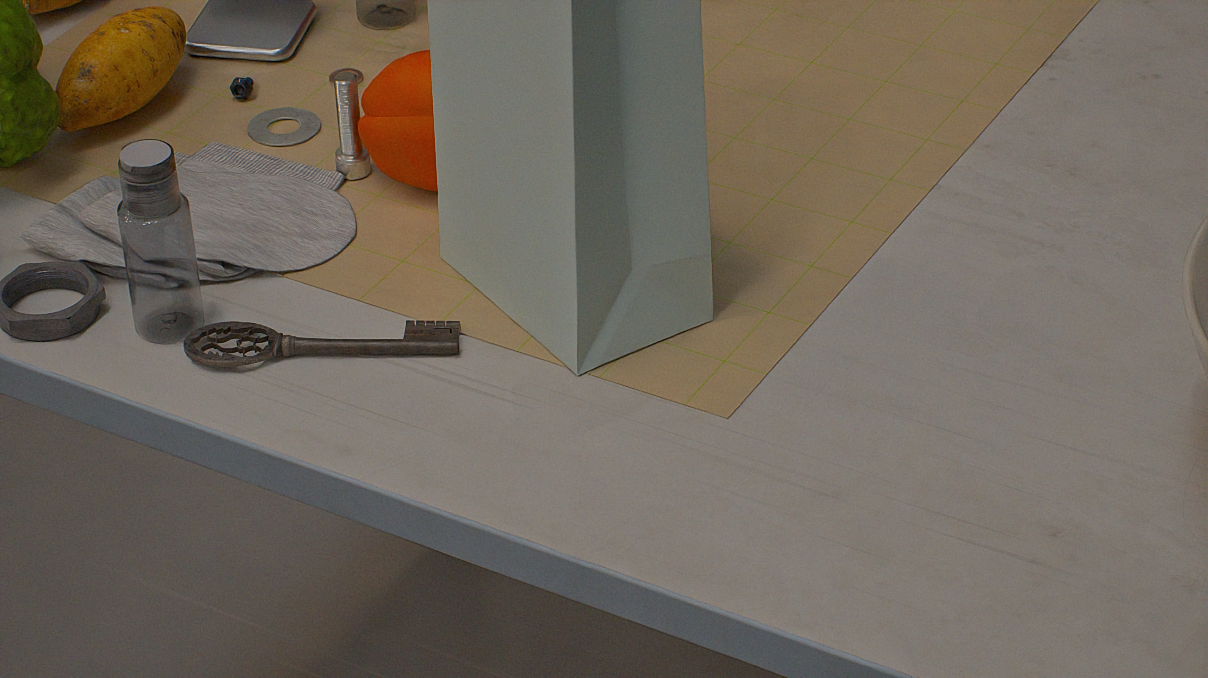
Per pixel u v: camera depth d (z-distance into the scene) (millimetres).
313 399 1294
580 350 1296
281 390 1300
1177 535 1194
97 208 1397
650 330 1317
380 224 1416
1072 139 1467
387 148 1412
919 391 1286
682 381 1296
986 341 1317
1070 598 1162
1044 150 1459
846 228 1400
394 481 1241
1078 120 1483
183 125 1503
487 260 1344
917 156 1456
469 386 1299
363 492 1242
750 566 1185
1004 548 1190
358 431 1272
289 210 1417
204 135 1494
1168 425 1259
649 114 1262
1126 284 1354
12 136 1426
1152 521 1202
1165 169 1440
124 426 1308
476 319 1343
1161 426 1258
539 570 1208
